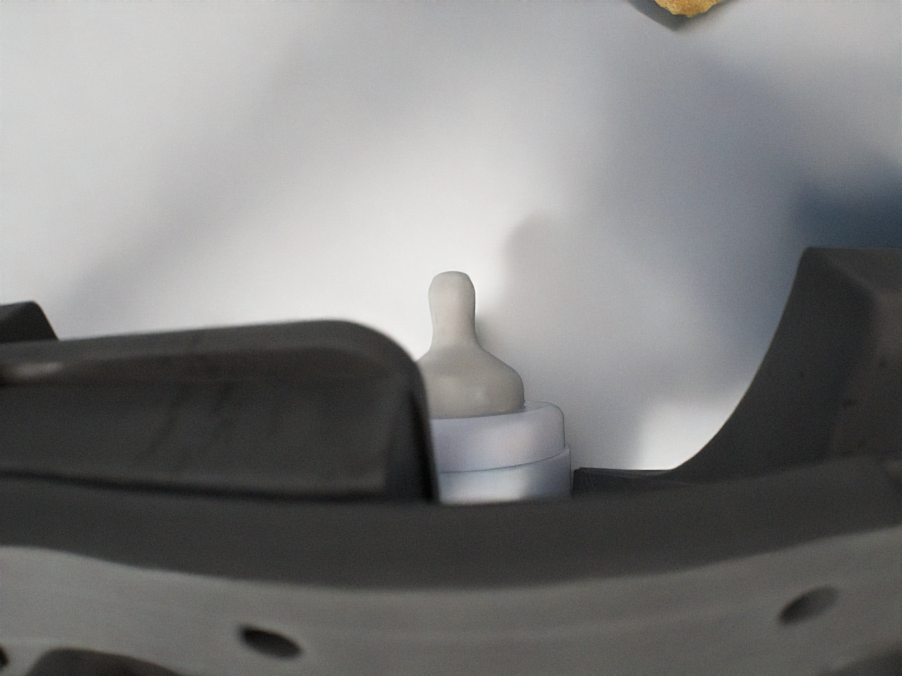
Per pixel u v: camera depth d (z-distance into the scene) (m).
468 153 0.184
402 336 0.184
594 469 0.120
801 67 0.174
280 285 0.188
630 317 0.179
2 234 0.202
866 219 0.171
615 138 0.180
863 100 0.171
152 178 0.194
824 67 0.173
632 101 0.179
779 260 0.174
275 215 0.189
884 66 0.171
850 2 0.172
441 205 0.184
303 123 0.189
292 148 0.189
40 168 0.200
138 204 0.194
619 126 0.180
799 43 0.174
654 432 0.177
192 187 0.192
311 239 0.188
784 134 0.174
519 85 0.183
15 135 0.202
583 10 0.181
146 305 0.193
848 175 0.172
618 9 0.180
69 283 0.197
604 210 0.180
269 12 0.192
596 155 0.180
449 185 0.184
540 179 0.182
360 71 0.188
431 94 0.185
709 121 0.177
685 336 0.177
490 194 0.183
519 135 0.183
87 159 0.198
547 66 0.182
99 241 0.196
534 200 0.182
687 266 0.177
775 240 0.174
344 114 0.188
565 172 0.181
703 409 0.176
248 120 0.191
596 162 0.180
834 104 0.172
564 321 0.180
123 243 0.195
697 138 0.177
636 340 0.178
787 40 0.174
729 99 0.176
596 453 0.179
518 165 0.182
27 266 0.200
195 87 0.194
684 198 0.178
